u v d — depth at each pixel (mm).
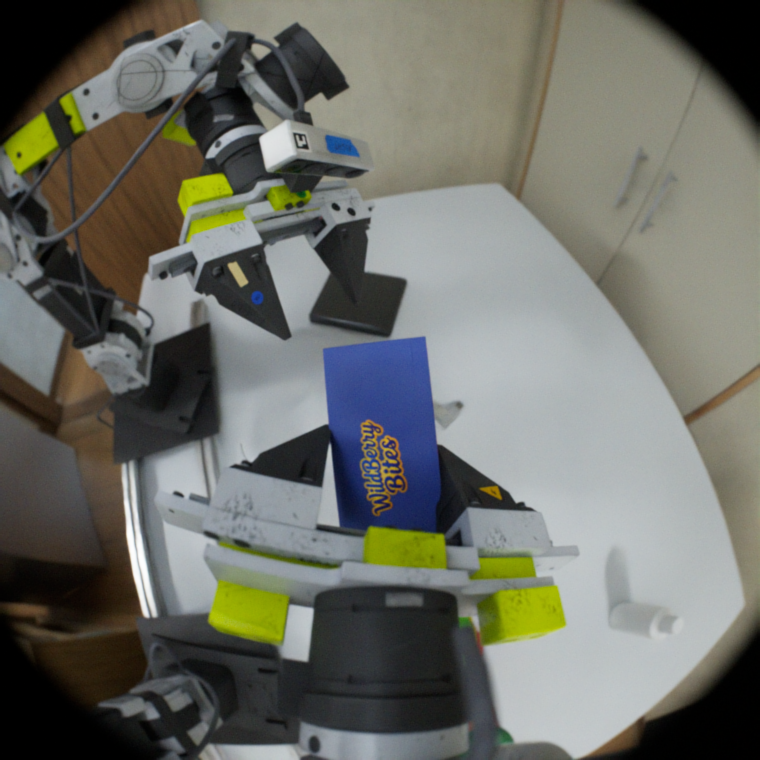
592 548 399
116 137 452
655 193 477
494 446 486
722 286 395
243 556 97
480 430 499
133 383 404
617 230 633
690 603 316
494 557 130
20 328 1111
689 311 498
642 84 348
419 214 759
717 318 428
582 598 363
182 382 496
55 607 800
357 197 253
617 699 258
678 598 328
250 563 96
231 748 243
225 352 577
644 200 515
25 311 1159
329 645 82
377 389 186
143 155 529
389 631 82
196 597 375
